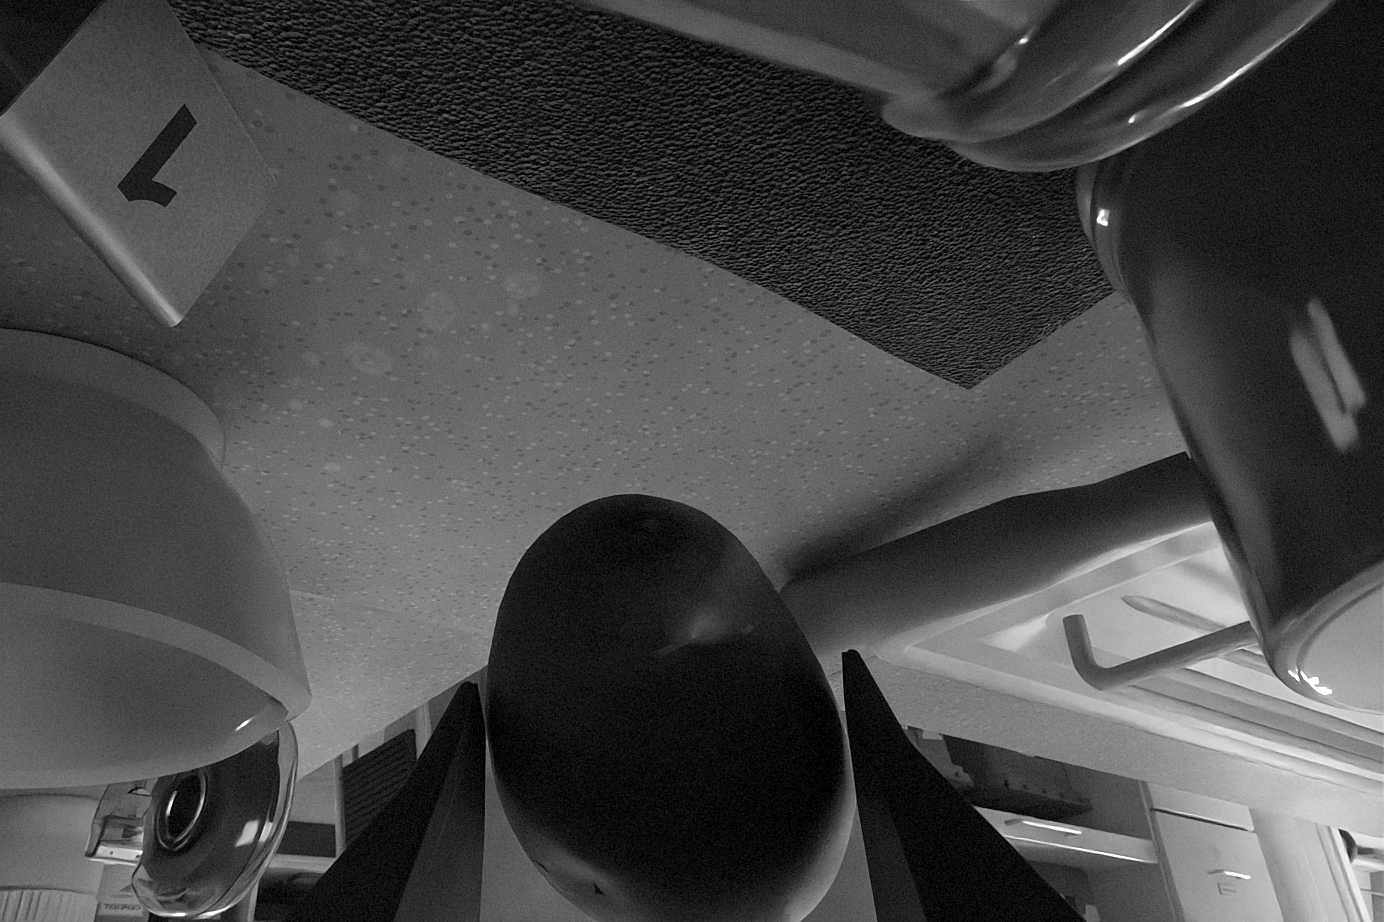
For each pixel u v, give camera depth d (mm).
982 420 324
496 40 205
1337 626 151
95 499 235
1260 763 628
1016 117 96
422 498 345
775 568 400
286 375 288
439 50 206
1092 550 323
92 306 262
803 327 283
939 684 511
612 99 217
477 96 215
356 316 270
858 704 204
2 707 312
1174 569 428
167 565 240
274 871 4070
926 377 305
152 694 315
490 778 2577
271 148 225
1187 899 2976
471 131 222
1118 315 286
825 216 247
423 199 239
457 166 231
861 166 236
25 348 264
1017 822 2660
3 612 315
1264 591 158
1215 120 168
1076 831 2765
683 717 198
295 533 359
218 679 306
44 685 317
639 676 198
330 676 462
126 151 195
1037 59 89
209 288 259
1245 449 159
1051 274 269
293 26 200
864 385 306
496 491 344
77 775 311
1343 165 150
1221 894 3076
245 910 3927
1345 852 4510
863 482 351
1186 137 173
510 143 225
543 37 205
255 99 215
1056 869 2961
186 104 203
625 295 268
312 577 385
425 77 210
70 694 317
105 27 184
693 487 348
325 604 404
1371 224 145
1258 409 156
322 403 299
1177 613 461
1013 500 340
